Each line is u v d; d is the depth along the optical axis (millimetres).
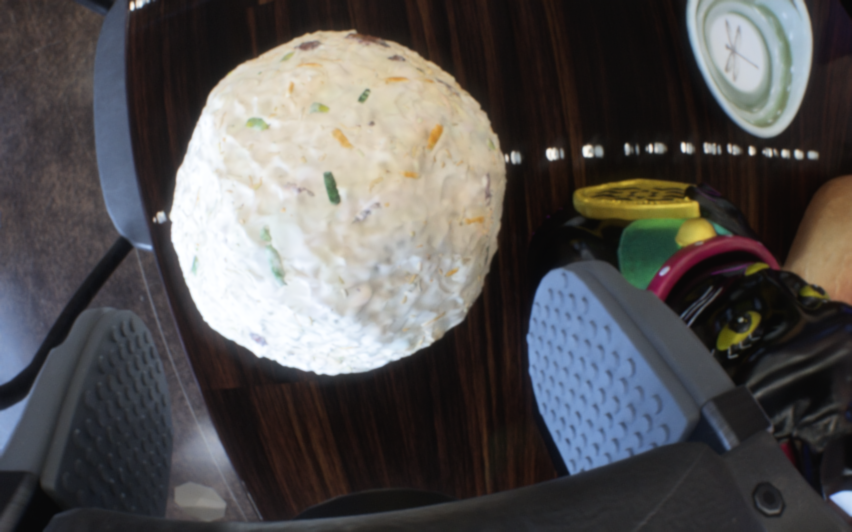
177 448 1396
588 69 189
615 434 71
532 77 192
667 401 57
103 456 57
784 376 78
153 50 179
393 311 123
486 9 180
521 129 200
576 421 84
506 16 181
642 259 149
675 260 131
